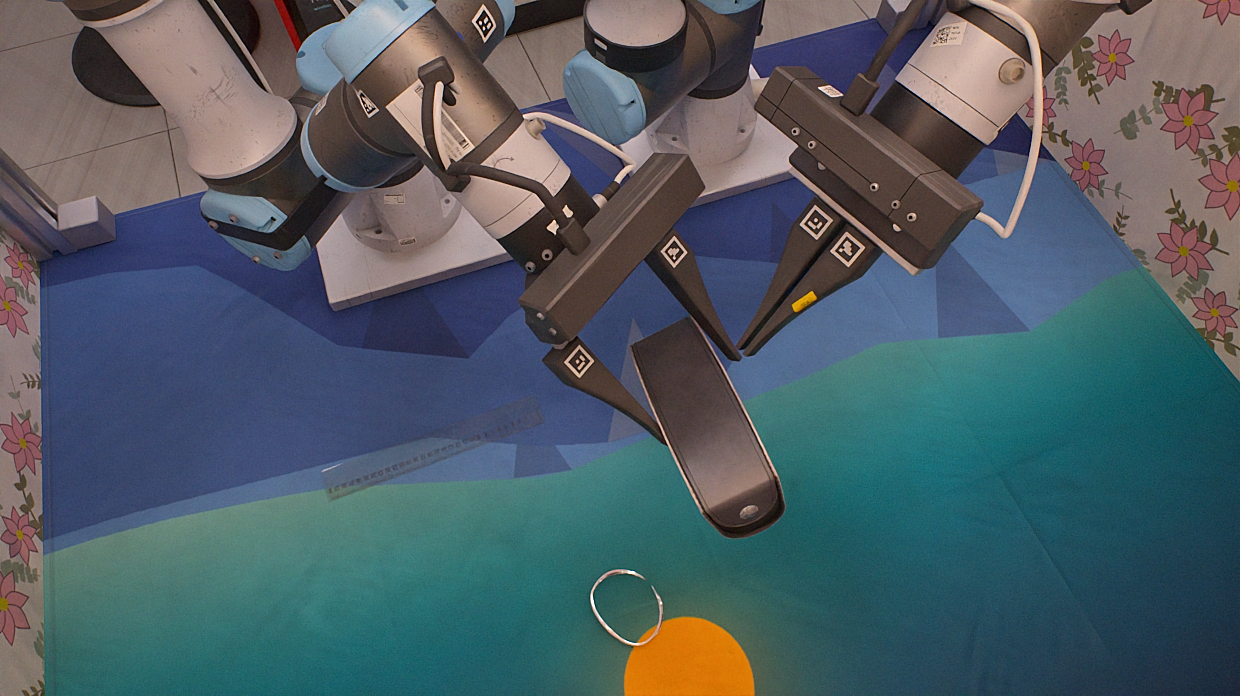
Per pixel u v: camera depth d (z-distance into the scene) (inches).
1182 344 30.81
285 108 23.69
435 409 29.41
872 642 25.47
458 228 32.58
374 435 28.91
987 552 26.88
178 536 27.10
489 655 25.26
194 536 27.10
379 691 24.74
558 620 25.78
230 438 28.84
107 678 24.91
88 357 30.45
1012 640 25.51
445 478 28.12
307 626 25.68
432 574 26.49
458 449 28.65
